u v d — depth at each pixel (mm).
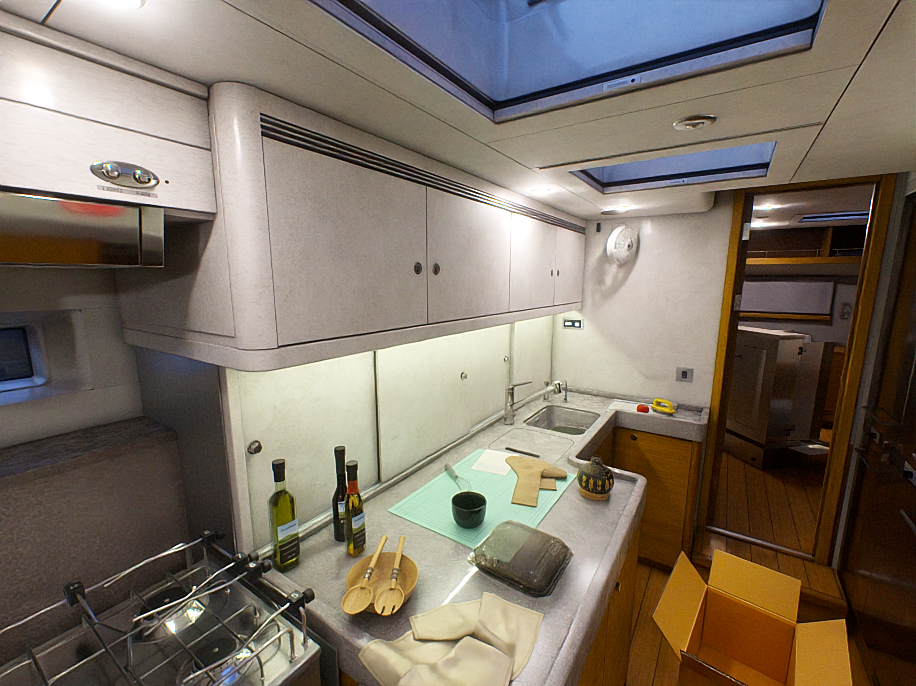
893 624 1450
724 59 700
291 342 901
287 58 684
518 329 2315
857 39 616
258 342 850
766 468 3205
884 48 650
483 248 1551
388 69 707
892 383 1695
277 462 1036
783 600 1675
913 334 1558
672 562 2270
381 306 1125
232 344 876
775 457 3203
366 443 1424
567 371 2797
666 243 2350
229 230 814
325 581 1033
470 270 1489
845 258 4142
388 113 910
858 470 1963
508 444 1891
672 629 1531
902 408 1578
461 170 1388
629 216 2399
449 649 843
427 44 740
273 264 848
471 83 869
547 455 1774
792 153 1173
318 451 1253
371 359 1404
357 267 1039
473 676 781
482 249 1546
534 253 1952
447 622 905
